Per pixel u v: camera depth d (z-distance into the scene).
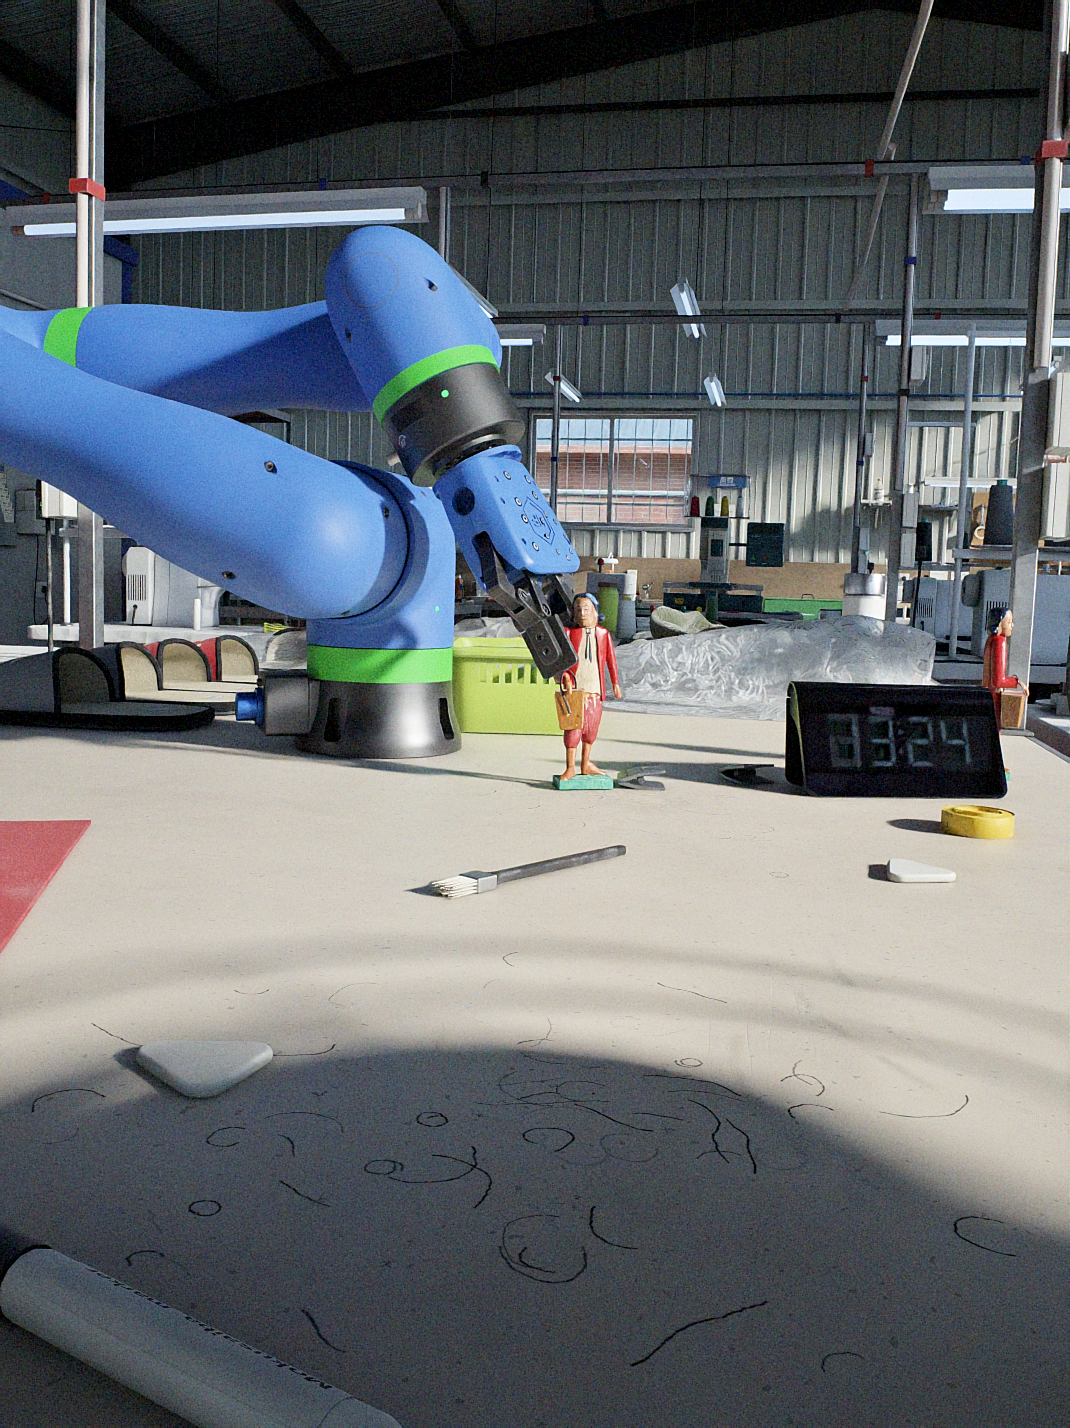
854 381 10.705
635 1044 0.414
